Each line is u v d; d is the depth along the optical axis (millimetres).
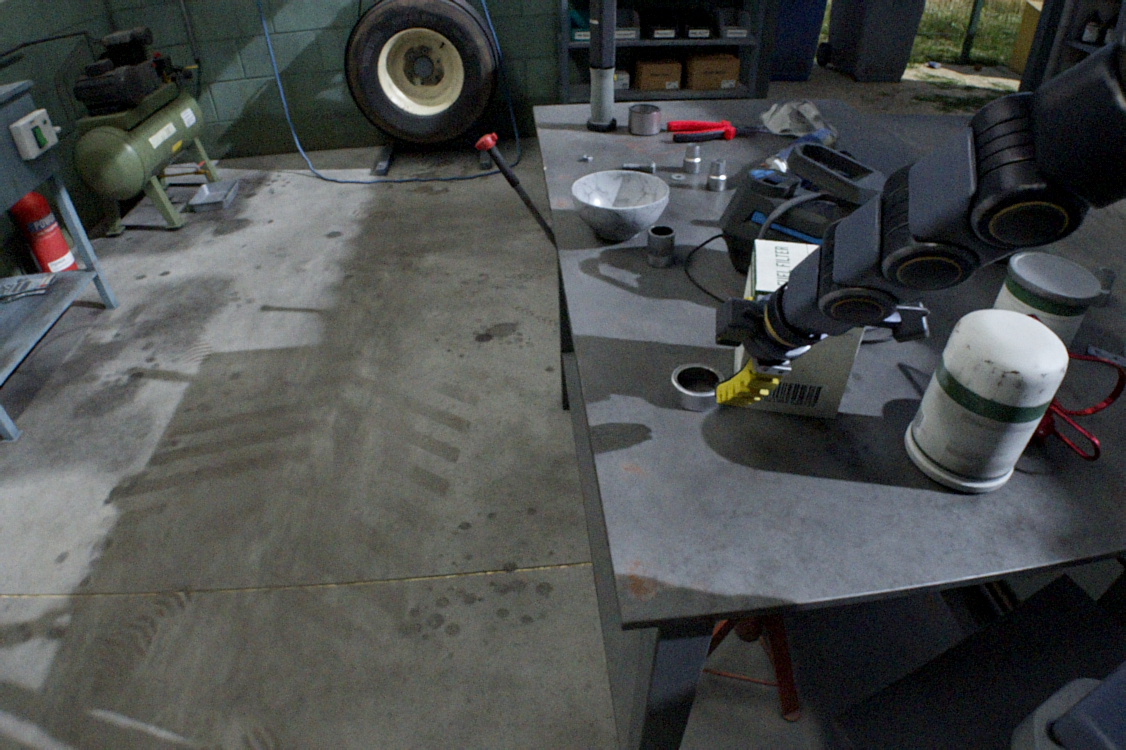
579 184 878
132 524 1527
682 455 552
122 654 1251
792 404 584
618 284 781
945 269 291
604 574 1173
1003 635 586
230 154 3627
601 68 1164
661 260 805
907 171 304
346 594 1382
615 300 752
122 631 1293
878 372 638
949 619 1077
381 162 3375
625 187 909
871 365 648
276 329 2204
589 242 870
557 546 1478
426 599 1372
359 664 1254
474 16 2952
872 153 1145
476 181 3233
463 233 2767
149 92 2796
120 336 2192
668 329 703
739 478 530
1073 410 587
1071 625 587
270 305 2329
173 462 1699
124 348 2133
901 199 302
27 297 2100
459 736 1143
